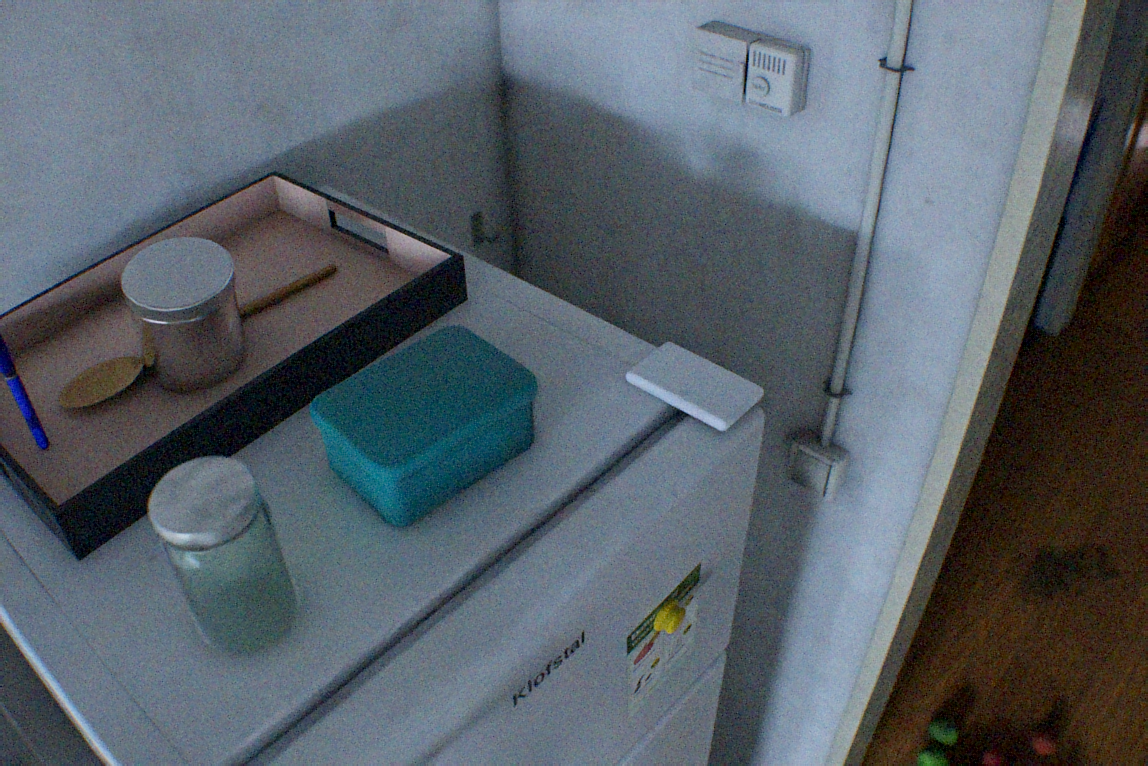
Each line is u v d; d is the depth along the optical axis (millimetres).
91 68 869
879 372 1139
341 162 1167
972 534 2575
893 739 2117
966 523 2606
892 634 1342
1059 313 3189
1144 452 2796
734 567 917
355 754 572
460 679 616
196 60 953
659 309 1345
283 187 1019
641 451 785
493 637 638
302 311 899
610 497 732
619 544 703
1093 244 3034
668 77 1122
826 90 989
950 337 1044
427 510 709
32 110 841
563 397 812
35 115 846
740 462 807
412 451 668
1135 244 3714
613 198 1292
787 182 1088
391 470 658
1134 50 2561
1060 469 2752
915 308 1057
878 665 1398
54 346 868
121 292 930
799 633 1509
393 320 850
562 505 742
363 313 822
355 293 919
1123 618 2335
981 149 904
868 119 973
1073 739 2084
